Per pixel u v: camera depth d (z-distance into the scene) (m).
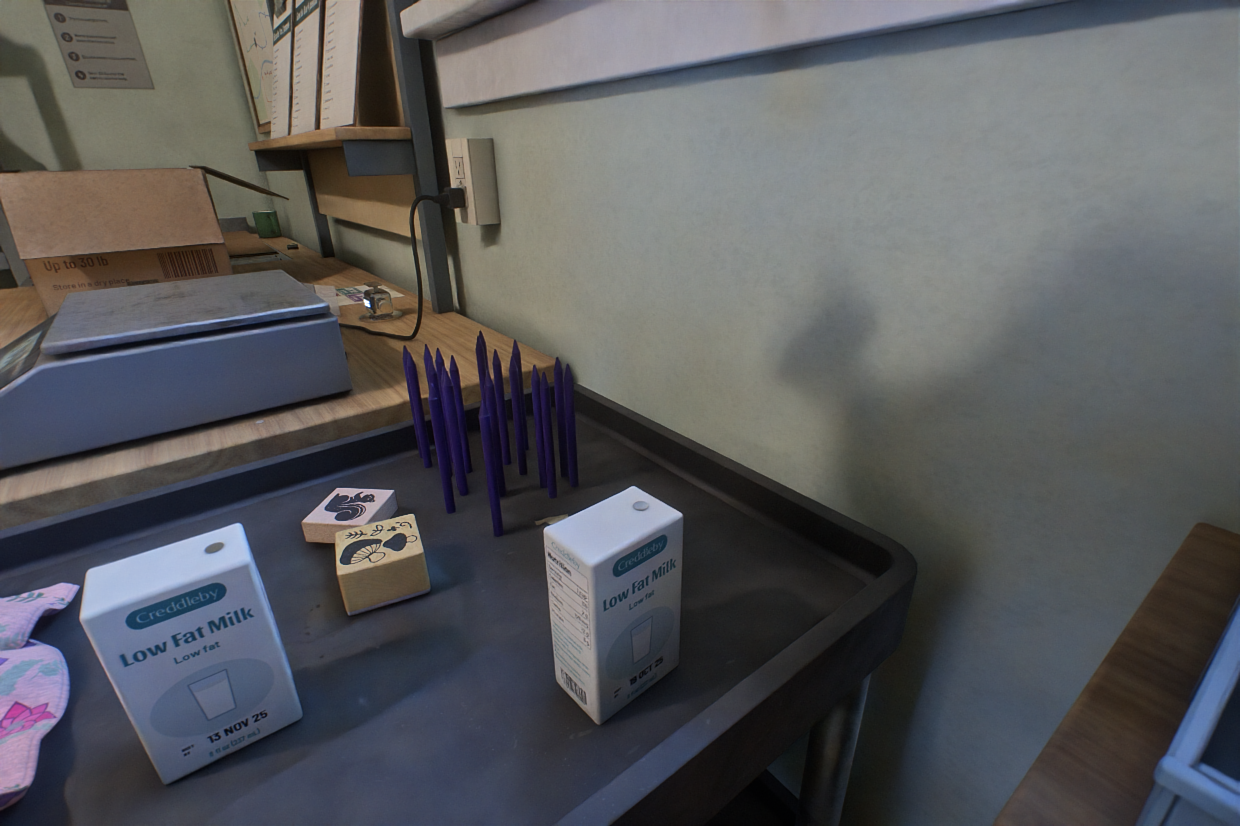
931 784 0.511
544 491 0.518
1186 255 0.298
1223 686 0.134
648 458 0.570
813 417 0.510
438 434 0.458
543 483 0.520
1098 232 0.323
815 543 0.434
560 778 0.279
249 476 0.505
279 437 0.598
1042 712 0.417
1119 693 0.203
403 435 0.580
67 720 0.313
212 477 0.491
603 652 0.286
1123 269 0.319
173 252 1.125
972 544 0.426
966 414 0.405
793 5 0.407
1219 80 0.273
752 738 0.289
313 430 0.616
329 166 1.404
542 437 0.502
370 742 0.298
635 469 0.551
